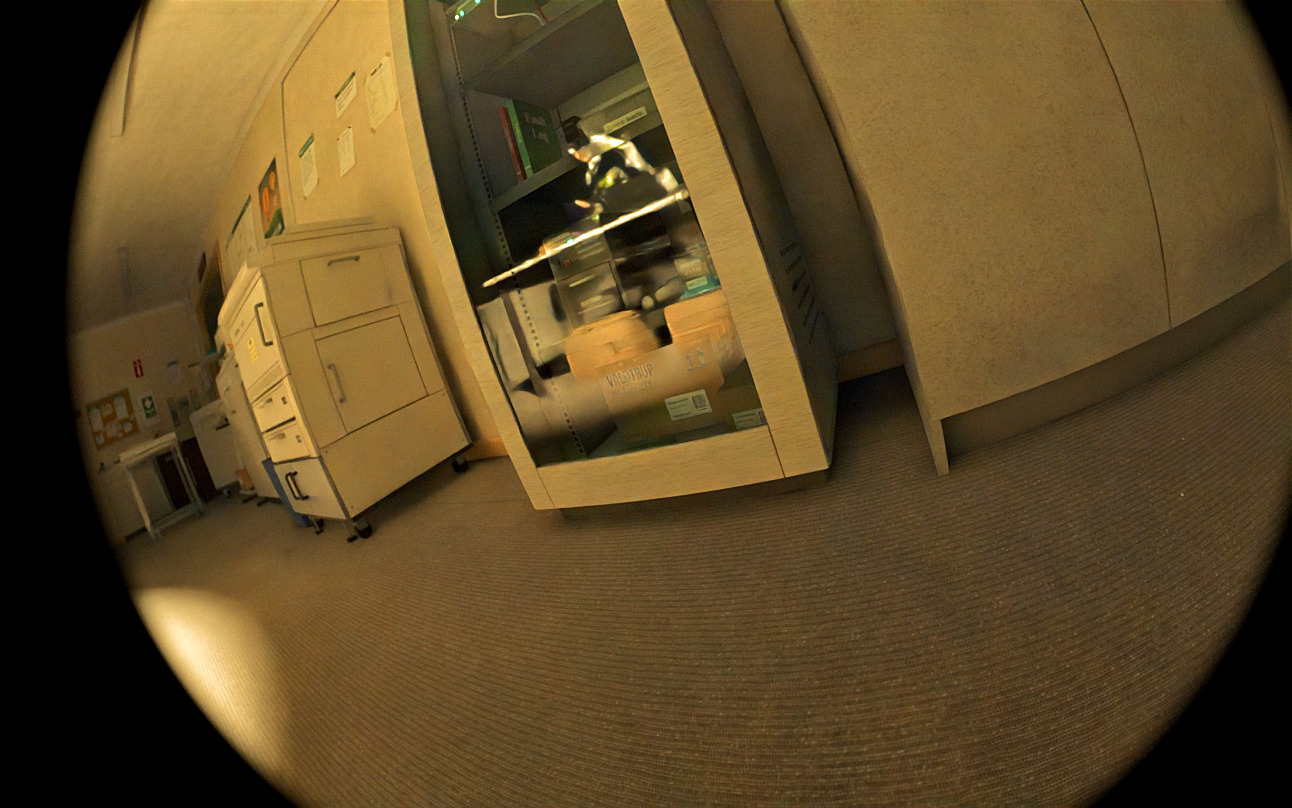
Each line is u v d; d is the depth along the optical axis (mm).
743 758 287
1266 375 283
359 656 513
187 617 535
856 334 1188
